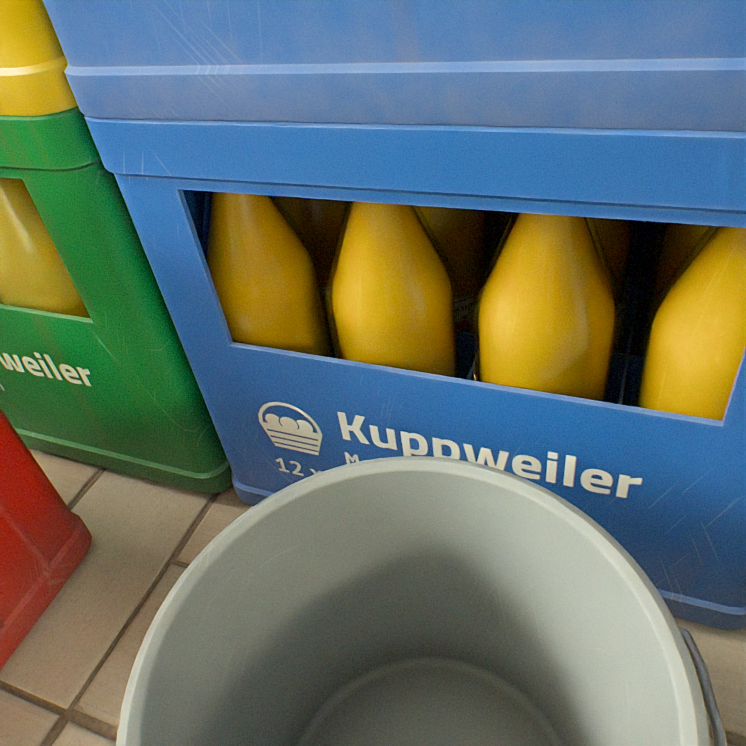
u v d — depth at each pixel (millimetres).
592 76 246
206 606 315
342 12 267
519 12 244
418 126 285
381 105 284
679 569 412
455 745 403
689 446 346
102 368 510
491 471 331
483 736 404
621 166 263
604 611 305
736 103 235
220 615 325
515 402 372
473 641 418
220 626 327
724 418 328
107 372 511
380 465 344
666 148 253
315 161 314
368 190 317
